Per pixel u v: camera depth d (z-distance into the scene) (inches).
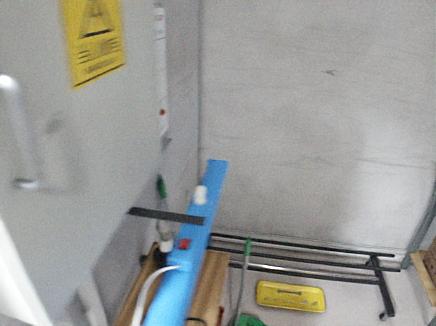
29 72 10.54
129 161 20.81
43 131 11.80
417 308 66.41
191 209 25.59
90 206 16.22
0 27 8.85
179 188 60.01
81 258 15.72
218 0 57.32
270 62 61.51
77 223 15.07
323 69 60.14
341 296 70.74
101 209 17.51
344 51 57.60
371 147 66.26
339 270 78.13
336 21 55.18
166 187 50.86
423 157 64.87
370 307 67.58
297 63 60.57
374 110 62.11
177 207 60.14
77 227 15.10
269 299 70.11
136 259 40.17
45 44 11.14
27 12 9.88
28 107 10.77
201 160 76.20
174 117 50.73
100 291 30.33
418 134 62.58
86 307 26.66
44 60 11.25
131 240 37.74
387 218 74.60
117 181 19.28
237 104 67.32
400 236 76.59
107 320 32.51
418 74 56.62
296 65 60.81
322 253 83.56
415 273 76.25
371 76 58.86
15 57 9.74
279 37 58.73
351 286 73.34
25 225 11.26
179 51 48.79
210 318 32.88
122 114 18.86
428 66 55.43
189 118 61.54
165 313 18.04
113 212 19.16
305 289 72.16
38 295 12.27
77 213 14.99
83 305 26.58
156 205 46.50
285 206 78.45
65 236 14.09
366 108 62.26
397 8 51.65
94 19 14.21
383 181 69.77
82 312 26.87
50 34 11.32
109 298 32.65
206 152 74.81
